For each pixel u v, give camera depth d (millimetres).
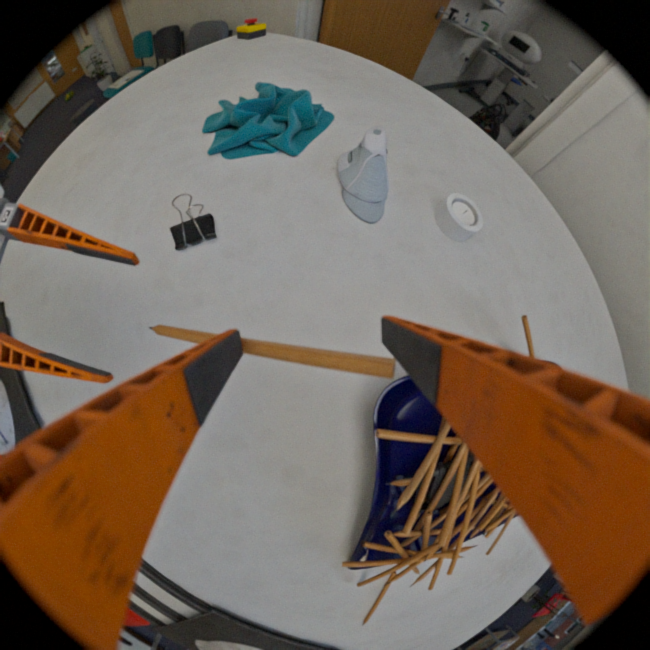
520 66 761
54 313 210
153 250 242
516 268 304
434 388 61
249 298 251
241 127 236
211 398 66
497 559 252
